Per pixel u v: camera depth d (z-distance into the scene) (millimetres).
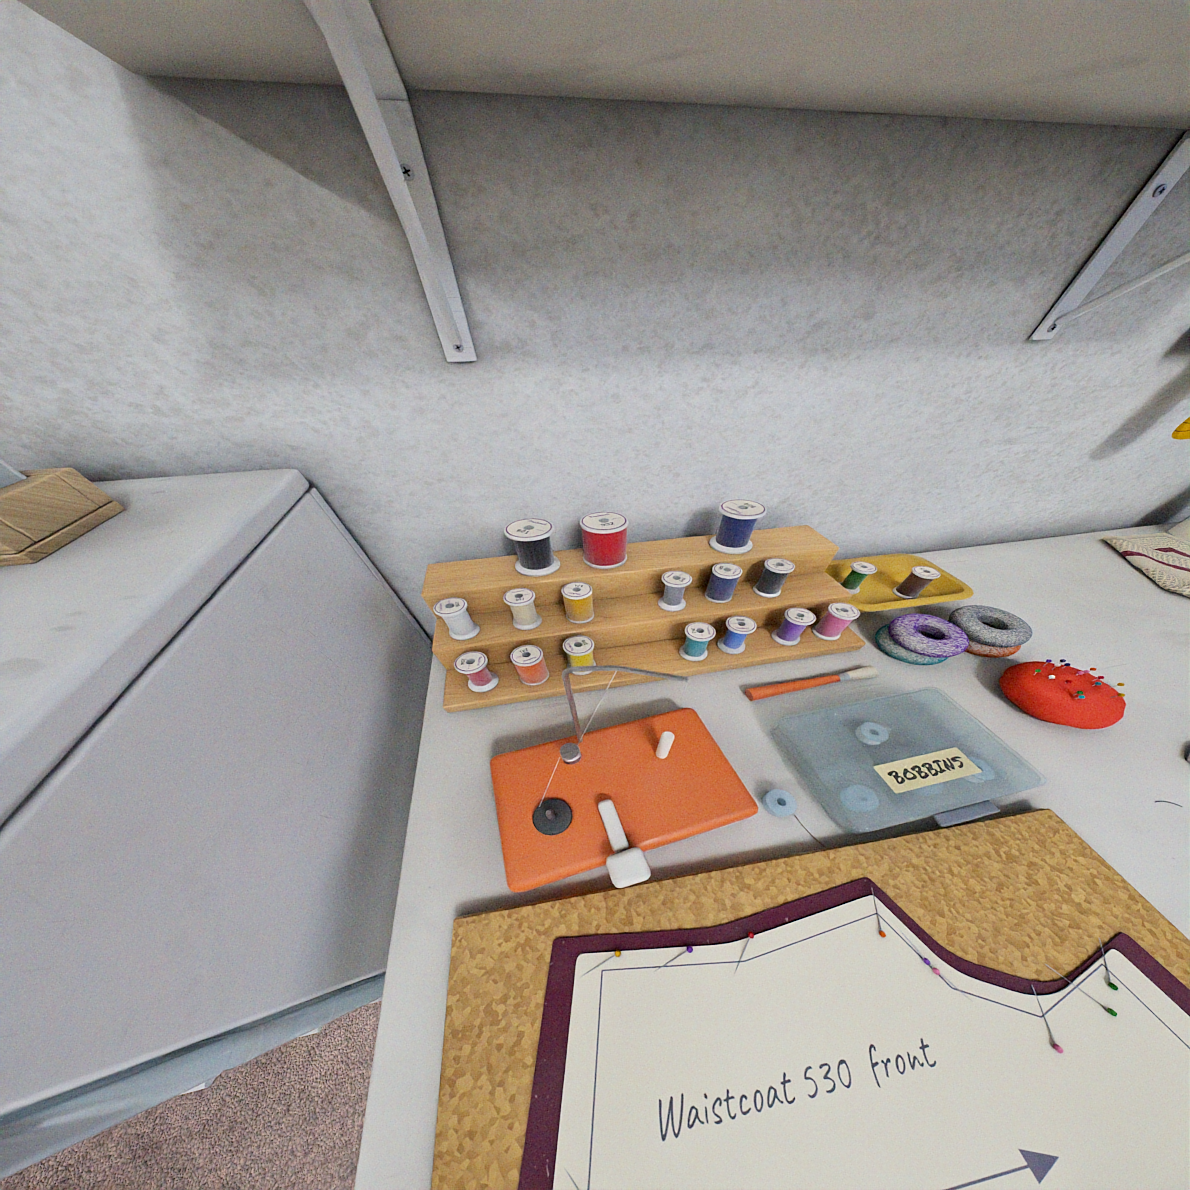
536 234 230
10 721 120
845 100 198
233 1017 163
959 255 278
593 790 263
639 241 241
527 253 236
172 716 165
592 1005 197
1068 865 243
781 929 219
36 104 169
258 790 199
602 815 243
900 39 150
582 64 164
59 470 211
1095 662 388
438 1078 187
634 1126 168
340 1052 617
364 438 306
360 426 298
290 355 255
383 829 305
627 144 208
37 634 151
